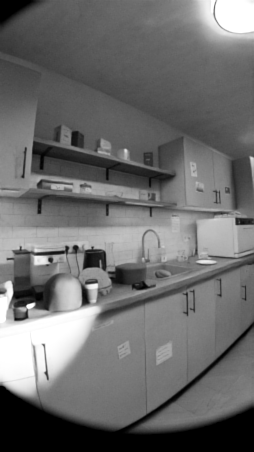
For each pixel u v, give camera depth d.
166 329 1.205
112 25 1.126
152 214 2.063
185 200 1.921
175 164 2.040
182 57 1.404
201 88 1.762
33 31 1.099
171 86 1.739
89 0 0.940
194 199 2.007
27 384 0.656
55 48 1.267
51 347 0.751
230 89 1.762
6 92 0.946
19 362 0.659
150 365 1.087
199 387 1.361
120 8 1.011
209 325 1.536
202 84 1.707
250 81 1.637
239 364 1.592
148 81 1.670
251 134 2.686
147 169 1.785
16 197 1.237
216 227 2.268
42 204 1.349
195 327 1.408
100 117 1.757
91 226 1.584
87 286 0.923
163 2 0.977
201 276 1.482
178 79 1.647
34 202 1.315
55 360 0.751
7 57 1.246
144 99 1.926
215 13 0.990
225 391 1.280
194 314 1.413
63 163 1.480
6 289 0.831
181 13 1.048
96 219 1.620
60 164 1.464
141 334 1.070
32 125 1.031
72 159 1.482
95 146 1.565
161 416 1.090
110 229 1.700
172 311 1.258
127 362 0.986
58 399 0.722
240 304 1.959
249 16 0.967
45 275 1.085
